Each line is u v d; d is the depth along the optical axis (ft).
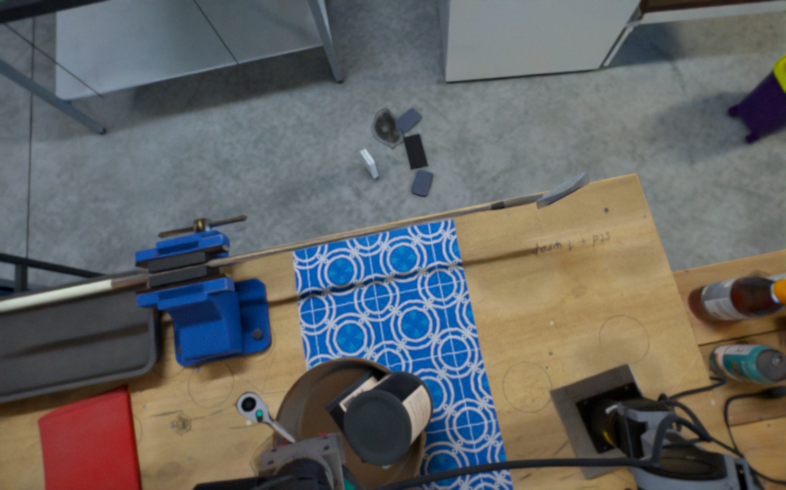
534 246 2.393
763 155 5.436
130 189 5.948
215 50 5.504
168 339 2.412
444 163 5.714
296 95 6.121
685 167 5.470
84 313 2.470
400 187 5.676
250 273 2.471
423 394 1.814
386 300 2.363
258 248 5.611
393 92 6.023
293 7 5.579
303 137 5.953
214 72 6.311
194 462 2.247
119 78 5.505
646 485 0.912
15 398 2.245
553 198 1.866
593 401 2.137
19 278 3.901
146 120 6.196
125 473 2.223
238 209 5.763
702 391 2.158
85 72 5.564
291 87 6.158
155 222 5.803
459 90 5.958
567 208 2.432
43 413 2.363
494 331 2.299
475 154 5.713
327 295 2.393
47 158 6.160
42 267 4.152
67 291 2.081
